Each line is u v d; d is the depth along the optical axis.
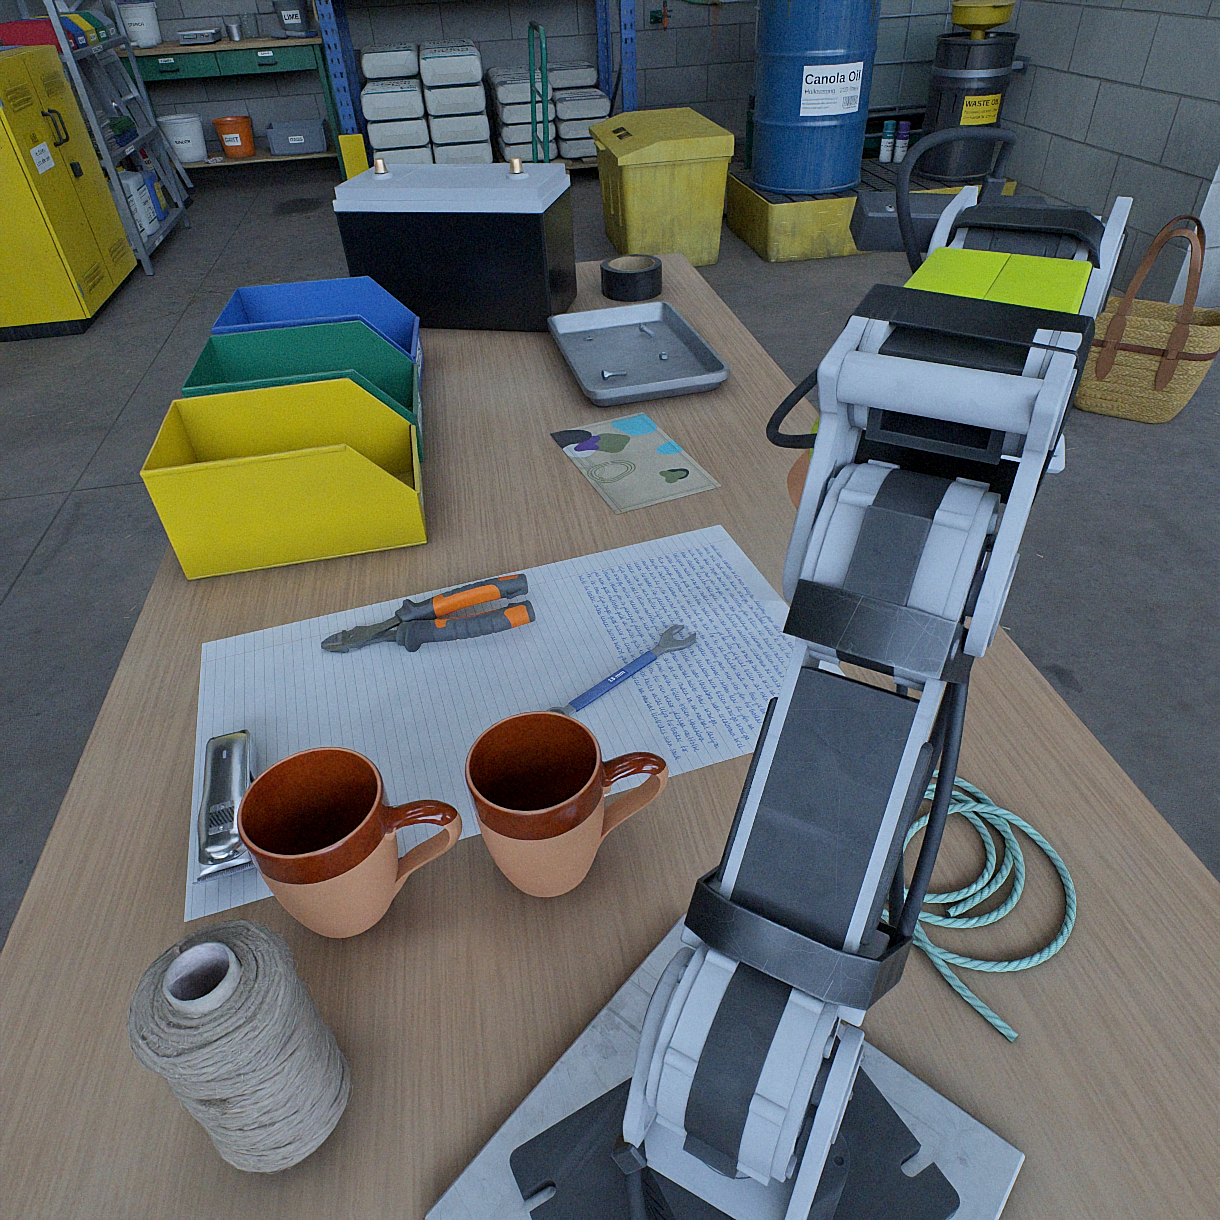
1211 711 1.799
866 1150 0.419
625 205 4.065
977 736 0.651
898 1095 0.446
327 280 1.207
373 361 1.103
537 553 0.870
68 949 0.544
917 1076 0.463
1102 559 2.233
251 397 0.917
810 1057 0.304
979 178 4.305
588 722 0.680
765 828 0.337
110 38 4.563
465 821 0.609
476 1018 0.498
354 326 1.072
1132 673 1.898
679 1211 0.354
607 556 0.860
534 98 4.548
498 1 6.161
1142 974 0.501
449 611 0.783
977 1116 0.446
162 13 5.865
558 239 1.329
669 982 0.342
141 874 0.586
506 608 0.754
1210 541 2.275
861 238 0.552
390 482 0.840
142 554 2.449
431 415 1.134
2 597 2.312
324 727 0.688
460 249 1.293
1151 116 3.471
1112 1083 0.456
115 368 3.570
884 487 0.312
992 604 0.300
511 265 1.293
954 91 4.090
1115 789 0.607
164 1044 0.355
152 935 0.549
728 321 1.356
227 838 0.564
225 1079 0.367
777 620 0.769
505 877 0.572
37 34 3.939
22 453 2.987
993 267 0.365
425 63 5.264
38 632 2.184
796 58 3.895
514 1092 0.465
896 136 4.629
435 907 0.556
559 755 0.566
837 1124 0.311
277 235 5.123
